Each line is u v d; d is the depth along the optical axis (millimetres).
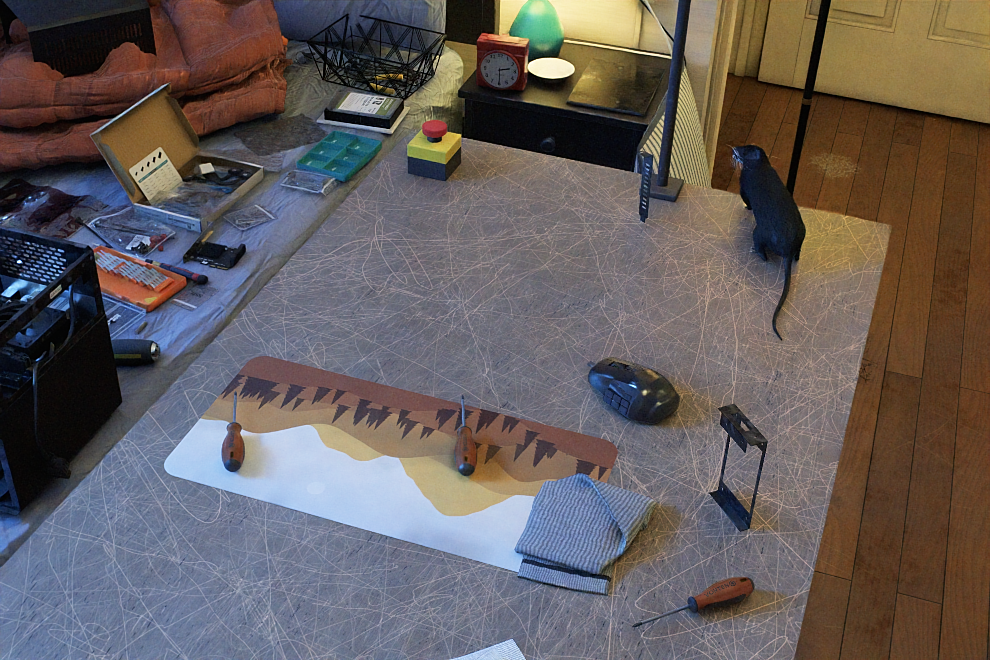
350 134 2639
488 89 2847
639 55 3021
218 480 1472
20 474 1708
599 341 1714
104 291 2168
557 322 1746
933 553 2501
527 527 1408
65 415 1781
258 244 2321
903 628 2343
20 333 1740
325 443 1530
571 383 1639
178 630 1293
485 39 2796
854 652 2295
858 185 3685
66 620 1299
